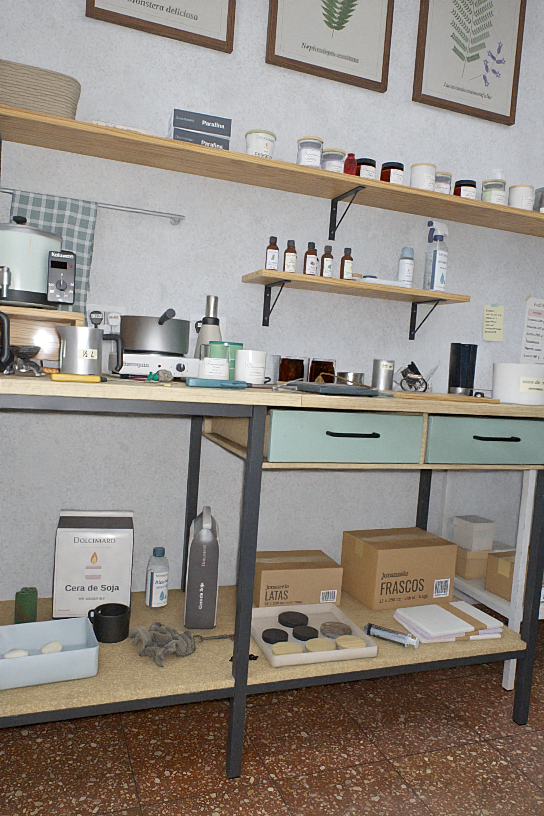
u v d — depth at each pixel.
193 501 1.894
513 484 2.406
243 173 1.804
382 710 1.761
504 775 1.510
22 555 1.784
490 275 2.272
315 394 1.405
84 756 1.470
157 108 1.797
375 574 1.856
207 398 1.285
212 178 1.874
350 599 1.946
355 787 1.429
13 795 1.327
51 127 1.539
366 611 1.858
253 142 1.779
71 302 1.458
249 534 1.381
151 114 1.793
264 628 1.682
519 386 1.642
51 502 1.799
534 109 2.270
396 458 1.489
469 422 1.555
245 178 1.852
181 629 1.646
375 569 1.857
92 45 1.719
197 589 1.640
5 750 1.472
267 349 1.990
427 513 2.208
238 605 1.403
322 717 1.705
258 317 1.969
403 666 1.572
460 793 1.434
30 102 1.517
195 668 1.445
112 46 1.738
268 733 1.613
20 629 1.456
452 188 2.178
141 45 1.765
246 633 1.402
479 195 2.221
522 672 1.724
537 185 2.308
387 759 1.540
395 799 1.398
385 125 2.062
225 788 1.395
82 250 1.710
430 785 1.454
